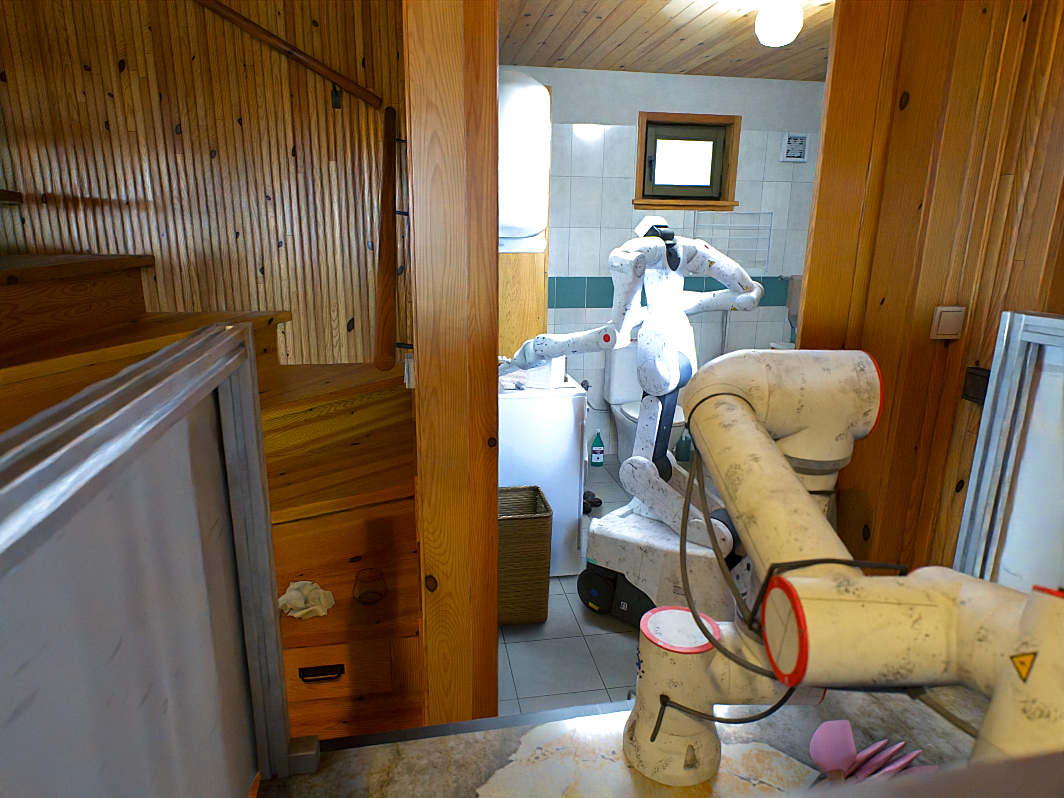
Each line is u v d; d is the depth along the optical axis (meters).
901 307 1.371
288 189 2.674
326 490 2.087
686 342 2.501
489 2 1.067
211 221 2.654
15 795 0.385
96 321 2.266
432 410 1.240
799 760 1.009
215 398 0.825
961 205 1.325
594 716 1.094
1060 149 1.142
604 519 2.757
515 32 3.166
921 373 1.382
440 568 1.324
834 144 1.392
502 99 2.425
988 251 1.310
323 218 2.725
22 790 0.391
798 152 4.192
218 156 2.602
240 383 0.816
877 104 1.389
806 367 0.811
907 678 0.475
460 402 1.245
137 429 0.479
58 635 0.437
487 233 1.157
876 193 1.436
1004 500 1.094
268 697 0.940
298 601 1.805
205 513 0.765
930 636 0.468
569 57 3.619
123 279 2.491
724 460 0.678
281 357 2.834
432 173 1.135
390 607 1.862
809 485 0.851
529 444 2.726
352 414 2.539
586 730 1.064
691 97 4.028
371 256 2.793
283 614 1.823
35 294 1.904
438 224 1.157
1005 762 0.156
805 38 3.213
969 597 0.478
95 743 0.489
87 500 0.386
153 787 0.590
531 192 2.556
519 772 0.981
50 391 1.769
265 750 0.950
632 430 3.907
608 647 2.442
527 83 2.451
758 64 3.727
